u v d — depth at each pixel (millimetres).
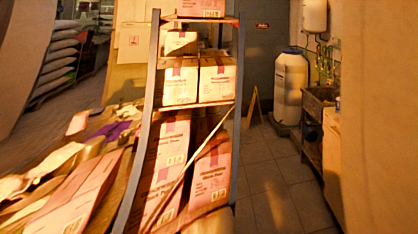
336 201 2170
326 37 3414
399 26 314
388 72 328
